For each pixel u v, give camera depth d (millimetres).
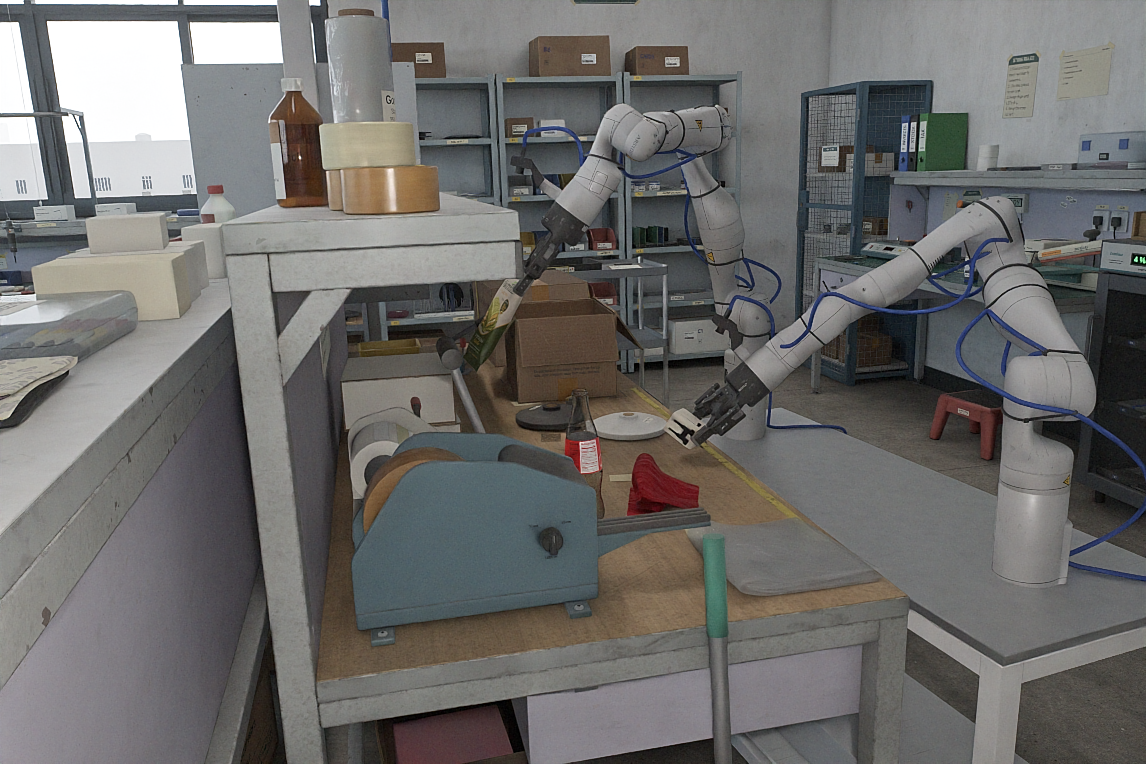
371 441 1336
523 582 1090
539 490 1067
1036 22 4229
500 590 1085
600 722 1108
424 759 1858
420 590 1063
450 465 1036
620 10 5730
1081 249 3500
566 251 5604
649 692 1114
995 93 4541
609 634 1048
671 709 1127
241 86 2673
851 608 1101
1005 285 1381
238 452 1275
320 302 883
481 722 1976
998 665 1110
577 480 1106
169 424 772
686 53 5489
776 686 1154
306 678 966
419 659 1008
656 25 5801
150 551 779
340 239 871
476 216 894
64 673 561
